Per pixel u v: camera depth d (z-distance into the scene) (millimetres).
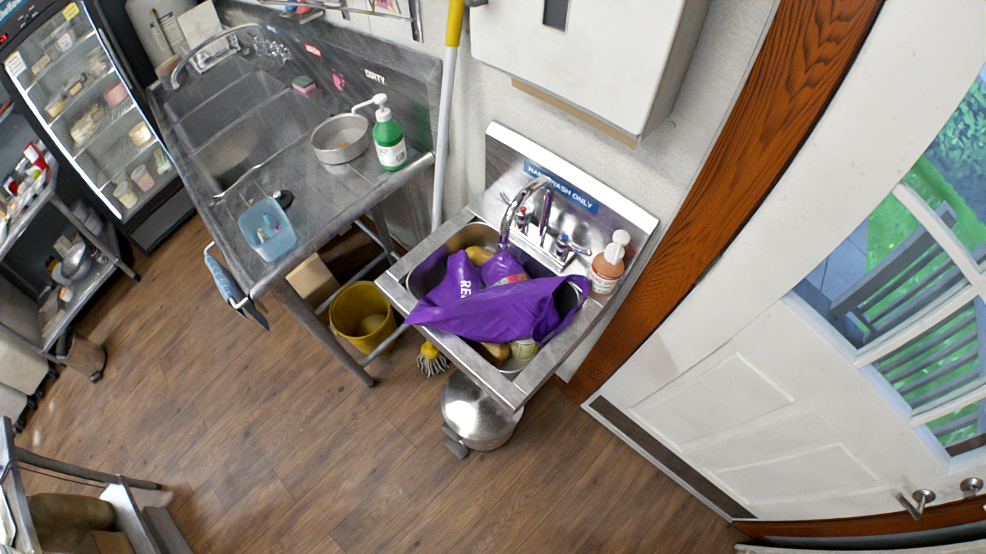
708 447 977
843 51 223
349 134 956
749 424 781
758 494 933
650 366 932
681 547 1161
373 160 903
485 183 853
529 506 1273
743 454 859
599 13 317
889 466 451
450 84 645
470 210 843
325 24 844
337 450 1356
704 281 618
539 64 420
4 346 907
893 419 410
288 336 1592
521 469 1345
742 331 617
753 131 368
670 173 523
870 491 526
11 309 1074
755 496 954
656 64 318
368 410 1445
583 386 1290
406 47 724
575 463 1354
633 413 1210
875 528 527
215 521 1145
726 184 447
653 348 870
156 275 1744
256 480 1262
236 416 1390
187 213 1883
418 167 867
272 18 983
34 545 309
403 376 1521
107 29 902
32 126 758
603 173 623
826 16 213
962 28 101
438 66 696
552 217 767
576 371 1245
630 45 322
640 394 1072
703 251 554
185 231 1906
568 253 751
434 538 1205
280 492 1249
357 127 964
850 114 270
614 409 1284
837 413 522
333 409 1439
